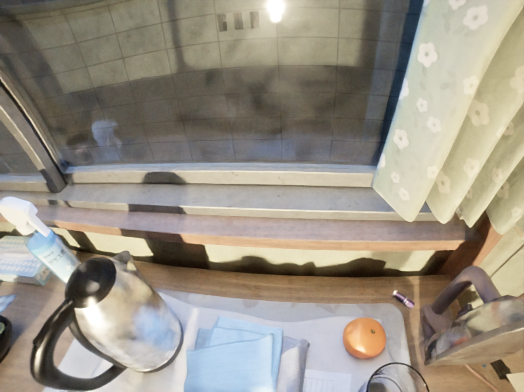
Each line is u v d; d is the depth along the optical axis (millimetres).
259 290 508
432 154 261
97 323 250
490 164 272
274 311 441
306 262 523
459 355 294
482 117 228
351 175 434
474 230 381
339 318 421
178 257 563
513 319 228
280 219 432
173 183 491
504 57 190
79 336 254
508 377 552
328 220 425
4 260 514
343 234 401
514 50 181
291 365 336
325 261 515
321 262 518
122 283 281
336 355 372
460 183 281
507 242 433
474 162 253
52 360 228
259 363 341
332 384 337
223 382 318
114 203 458
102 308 252
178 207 444
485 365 627
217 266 568
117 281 276
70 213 469
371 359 360
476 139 243
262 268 553
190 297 466
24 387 355
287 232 411
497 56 197
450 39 190
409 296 469
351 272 535
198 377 330
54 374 231
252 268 558
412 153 290
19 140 401
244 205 434
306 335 402
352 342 348
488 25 159
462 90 199
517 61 181
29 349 399
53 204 489
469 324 277
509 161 239
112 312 259
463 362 322
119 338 268
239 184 476
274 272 560
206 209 440
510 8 146
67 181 516
